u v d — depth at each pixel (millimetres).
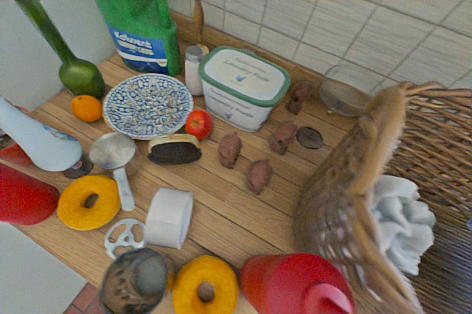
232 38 510
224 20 493
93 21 461
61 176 377
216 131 457
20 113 256
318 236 251
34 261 656
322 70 470
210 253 341
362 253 170
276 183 412
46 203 326
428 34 336
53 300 857
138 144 423
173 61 481
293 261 174
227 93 383
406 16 332
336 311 128
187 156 381
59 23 406
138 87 478
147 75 476
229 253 343
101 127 434
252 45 503
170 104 459
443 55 347
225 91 375
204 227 359
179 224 270
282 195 401
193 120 401
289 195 403
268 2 415
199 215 368
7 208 273
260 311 196
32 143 278
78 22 435
